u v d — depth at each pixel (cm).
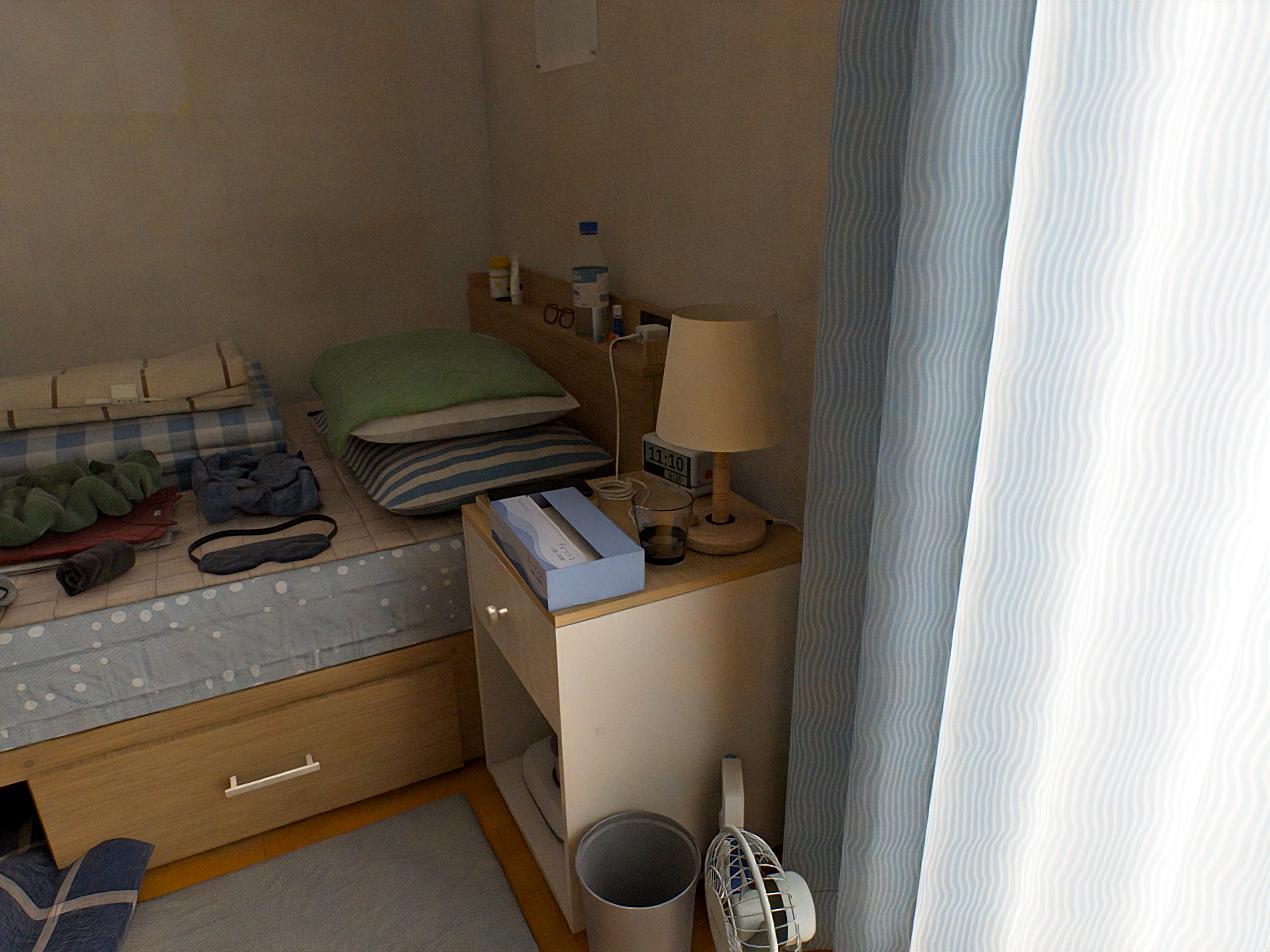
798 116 107.2
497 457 139.8
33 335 183.2
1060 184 58.0
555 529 104.4
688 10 124.7
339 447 130.7
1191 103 48.3
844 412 83.2
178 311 194.2
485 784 142.2
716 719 111.6
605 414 154.4
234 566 122.2
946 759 75.0
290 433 184.0
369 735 133.7
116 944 111.1
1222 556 57.1
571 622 96.2
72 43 170.9
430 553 131.3
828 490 86.1
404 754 137.7
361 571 126.8
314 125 194.8
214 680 121.5
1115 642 59.5
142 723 118.8
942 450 75.0
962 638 70.8
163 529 131.1
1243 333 52.0
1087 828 65.0
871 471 85.8
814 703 95.5
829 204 76.5
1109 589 58.4
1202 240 50.0
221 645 120.2
